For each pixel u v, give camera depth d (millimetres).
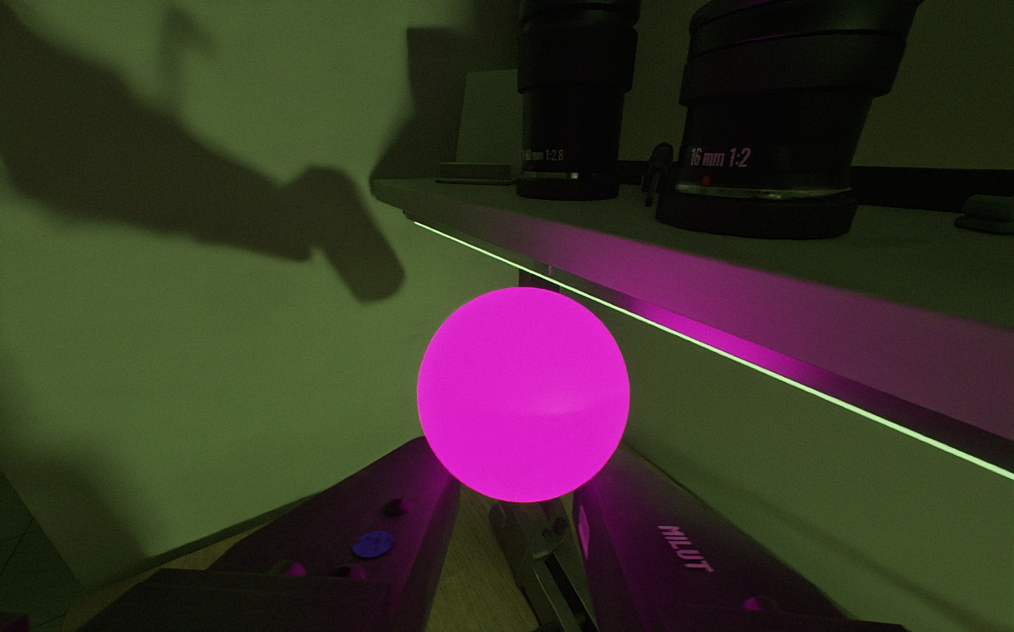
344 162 387
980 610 262
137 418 368
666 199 147
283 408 439
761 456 369
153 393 368
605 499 92
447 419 89
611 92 206
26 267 297
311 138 365
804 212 120
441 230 271
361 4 350
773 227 123
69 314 319
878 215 176
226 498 440
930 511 273
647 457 499
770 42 109
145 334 350
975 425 69
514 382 83
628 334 483
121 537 396
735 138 124
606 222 154
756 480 379
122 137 300
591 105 204
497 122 352
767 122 118
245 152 343
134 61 290
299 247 392
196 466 411
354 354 462
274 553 69
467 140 362
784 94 114
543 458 84
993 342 65
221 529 449
